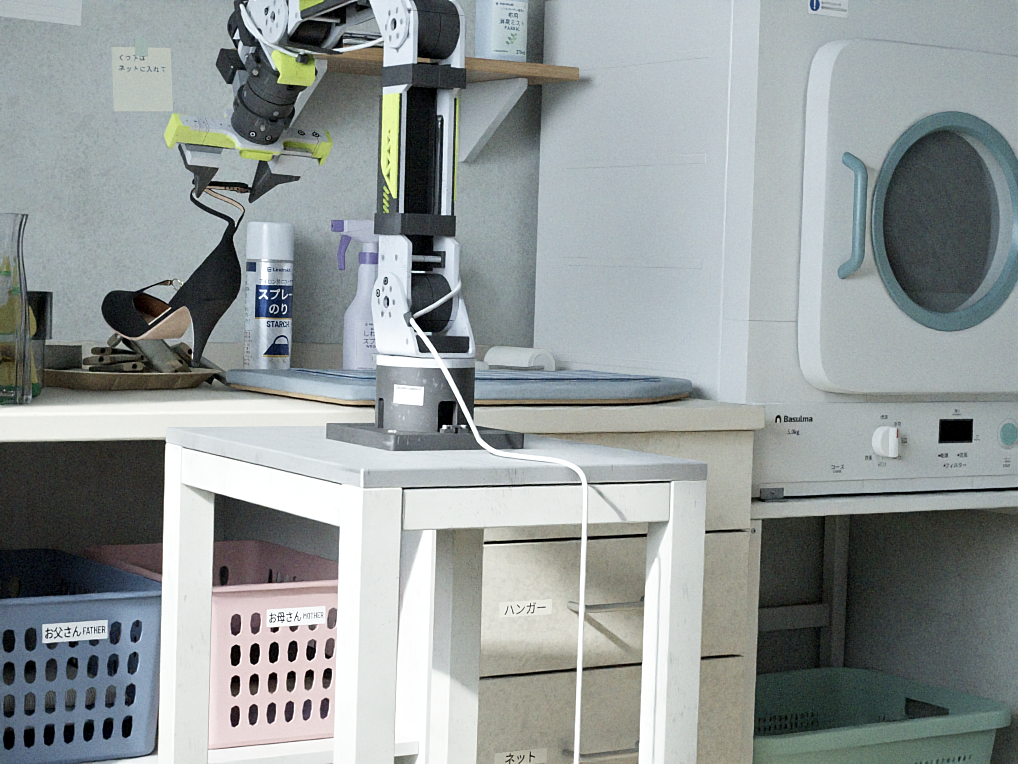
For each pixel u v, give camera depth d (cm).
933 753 306.4
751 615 277.7
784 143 278.6
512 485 184.9
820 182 277.6
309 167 300.6
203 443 205.9
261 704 245.1
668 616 192.6
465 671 229.1
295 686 247.3
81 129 281.9
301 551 272.0
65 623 230.4
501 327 319.8
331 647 263.1
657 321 293.3
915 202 332.5
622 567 262.3
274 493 191.9
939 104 286.9
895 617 347.2
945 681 337.7
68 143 281.0
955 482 299.2
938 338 289.3
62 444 281.9
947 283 325.3
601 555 260.5
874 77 280.3
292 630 272.2
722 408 266.9
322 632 248.2
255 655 254.6
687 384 277.6
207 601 213.7
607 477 188.4
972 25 295.9
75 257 282.5
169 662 213.4
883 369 284.3
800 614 351.0
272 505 192.3
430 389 199.2
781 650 353.7
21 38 276.7
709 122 283.8
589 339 306.7
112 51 283.4
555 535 256.5
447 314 204.0
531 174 321.1
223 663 241.9
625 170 299.5
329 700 249.9
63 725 232.0
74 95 281.1
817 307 278.2
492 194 317.5
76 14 280.4
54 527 282.0
